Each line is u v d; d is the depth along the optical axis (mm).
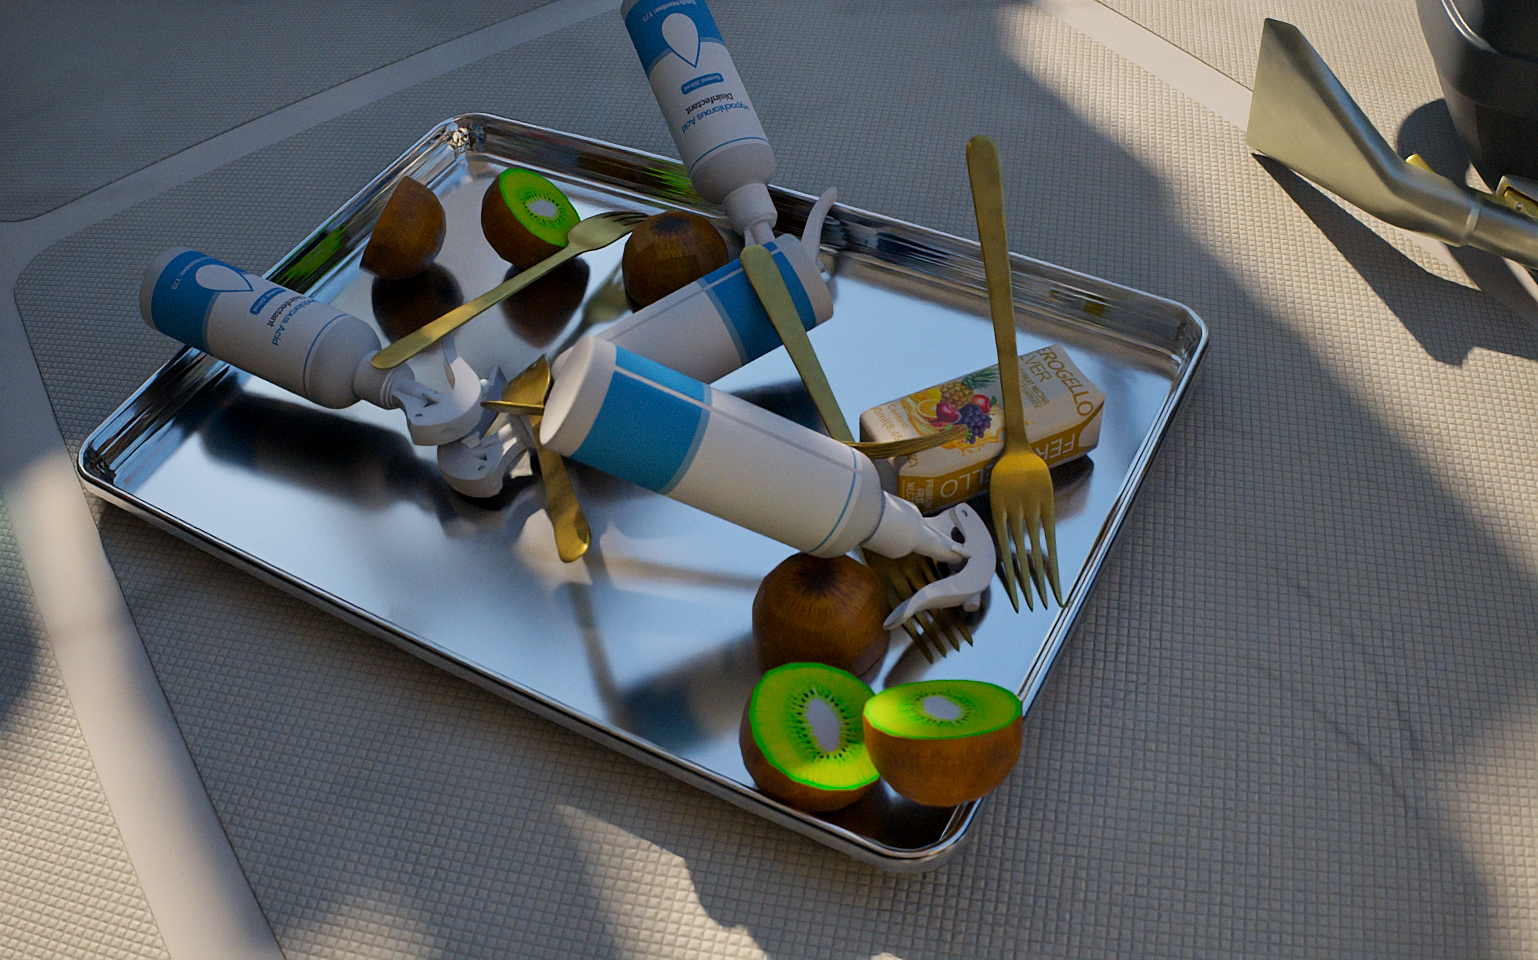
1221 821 511
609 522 628
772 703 512
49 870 521
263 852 525
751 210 712
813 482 536
